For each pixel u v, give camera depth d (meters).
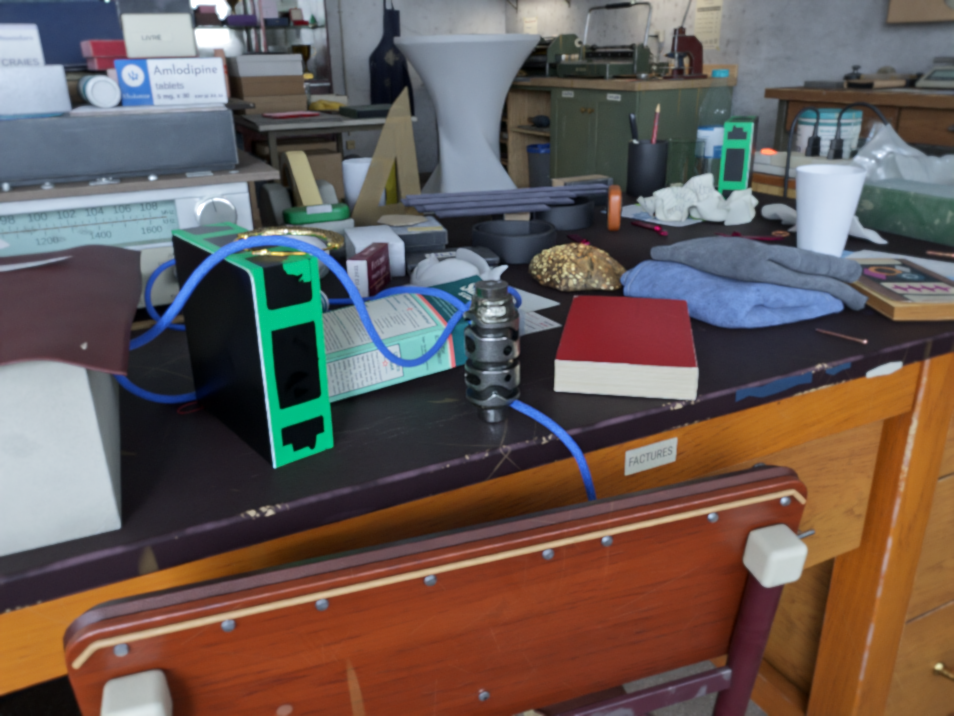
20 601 0.420
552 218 1.161
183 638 0.366
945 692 1.045
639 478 0.644
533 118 5.223
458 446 0.538
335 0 5.715
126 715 0.346
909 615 0.931
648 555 0.445
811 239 0.964
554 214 1.158
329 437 0.536
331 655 0.402
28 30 0.823
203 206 0.789
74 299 0.487
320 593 0.377
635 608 0.465
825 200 0.935
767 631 0.483
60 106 0.823
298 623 0.384
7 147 0.734
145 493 0.489
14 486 0.421
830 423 0.735
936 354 0.728
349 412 0.593
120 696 0.353
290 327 0.491
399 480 0.504
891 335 0.723
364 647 0.407
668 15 4.625
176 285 0.821
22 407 0.409
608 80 4.268
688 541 0.451
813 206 0.946
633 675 0.498
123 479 0.505
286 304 0.485
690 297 0.765
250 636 0.378
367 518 0.536
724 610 0.496
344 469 0.511
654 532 0.437
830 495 0.808
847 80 3.004
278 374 0.496
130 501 0.480
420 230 1.002
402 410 0.594
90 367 0.396
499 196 1.156
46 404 0.414
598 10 5.218
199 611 0.361
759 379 0.635
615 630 0.469
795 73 3.887
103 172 0.776
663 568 0.455
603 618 0.460
